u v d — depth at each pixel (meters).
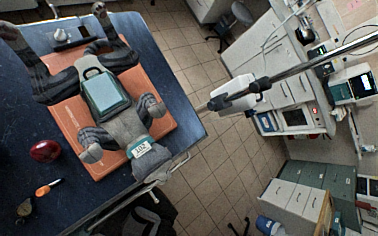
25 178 0.226
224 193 1.324
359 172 1.199
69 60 0.292
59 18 0.335
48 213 0.233
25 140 0.237
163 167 0.257
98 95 0.230
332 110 0.944
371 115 0.952
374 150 0.965
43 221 0.226
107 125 0.232
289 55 0.916
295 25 0.892
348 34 0.777
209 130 1.367
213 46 1.633
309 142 1.575
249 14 1.220
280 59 0.990
